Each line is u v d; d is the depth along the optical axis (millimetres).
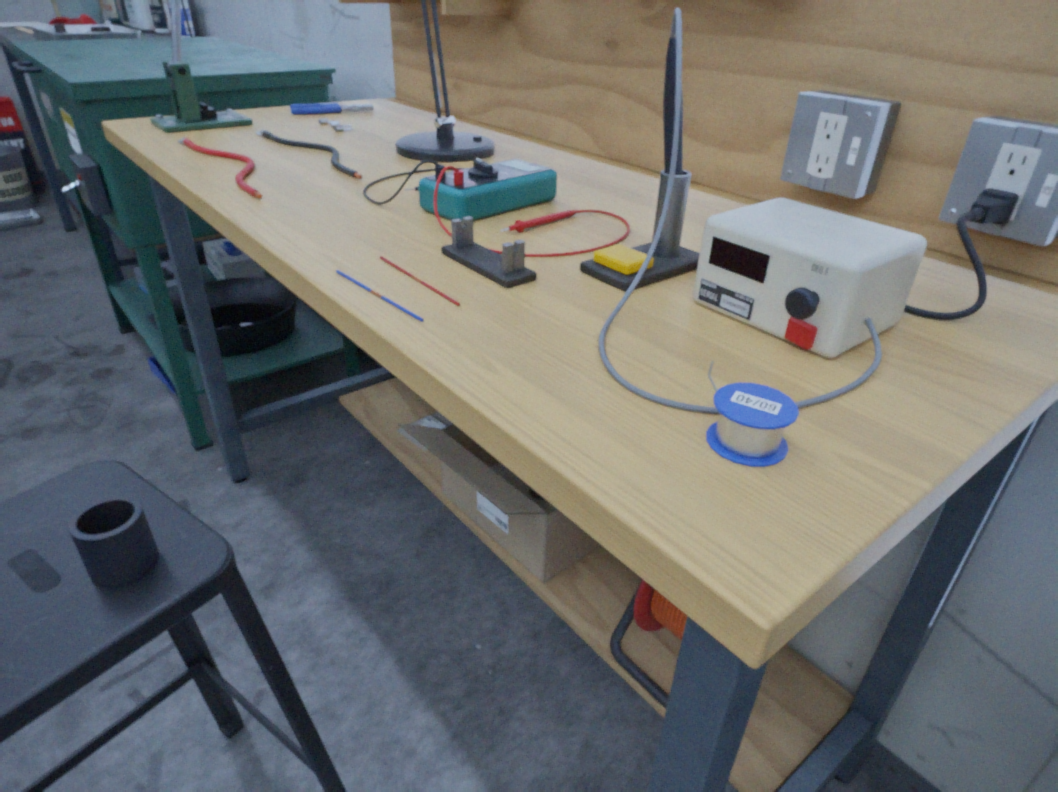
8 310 2570
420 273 692
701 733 480
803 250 541
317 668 1297
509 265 666
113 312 2417
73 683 559
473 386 506
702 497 405
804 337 553
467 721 1214
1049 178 650
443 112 1483
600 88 1116
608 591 1276
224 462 1825
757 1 866
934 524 922
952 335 604
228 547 675
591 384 513
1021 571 852
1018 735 924
